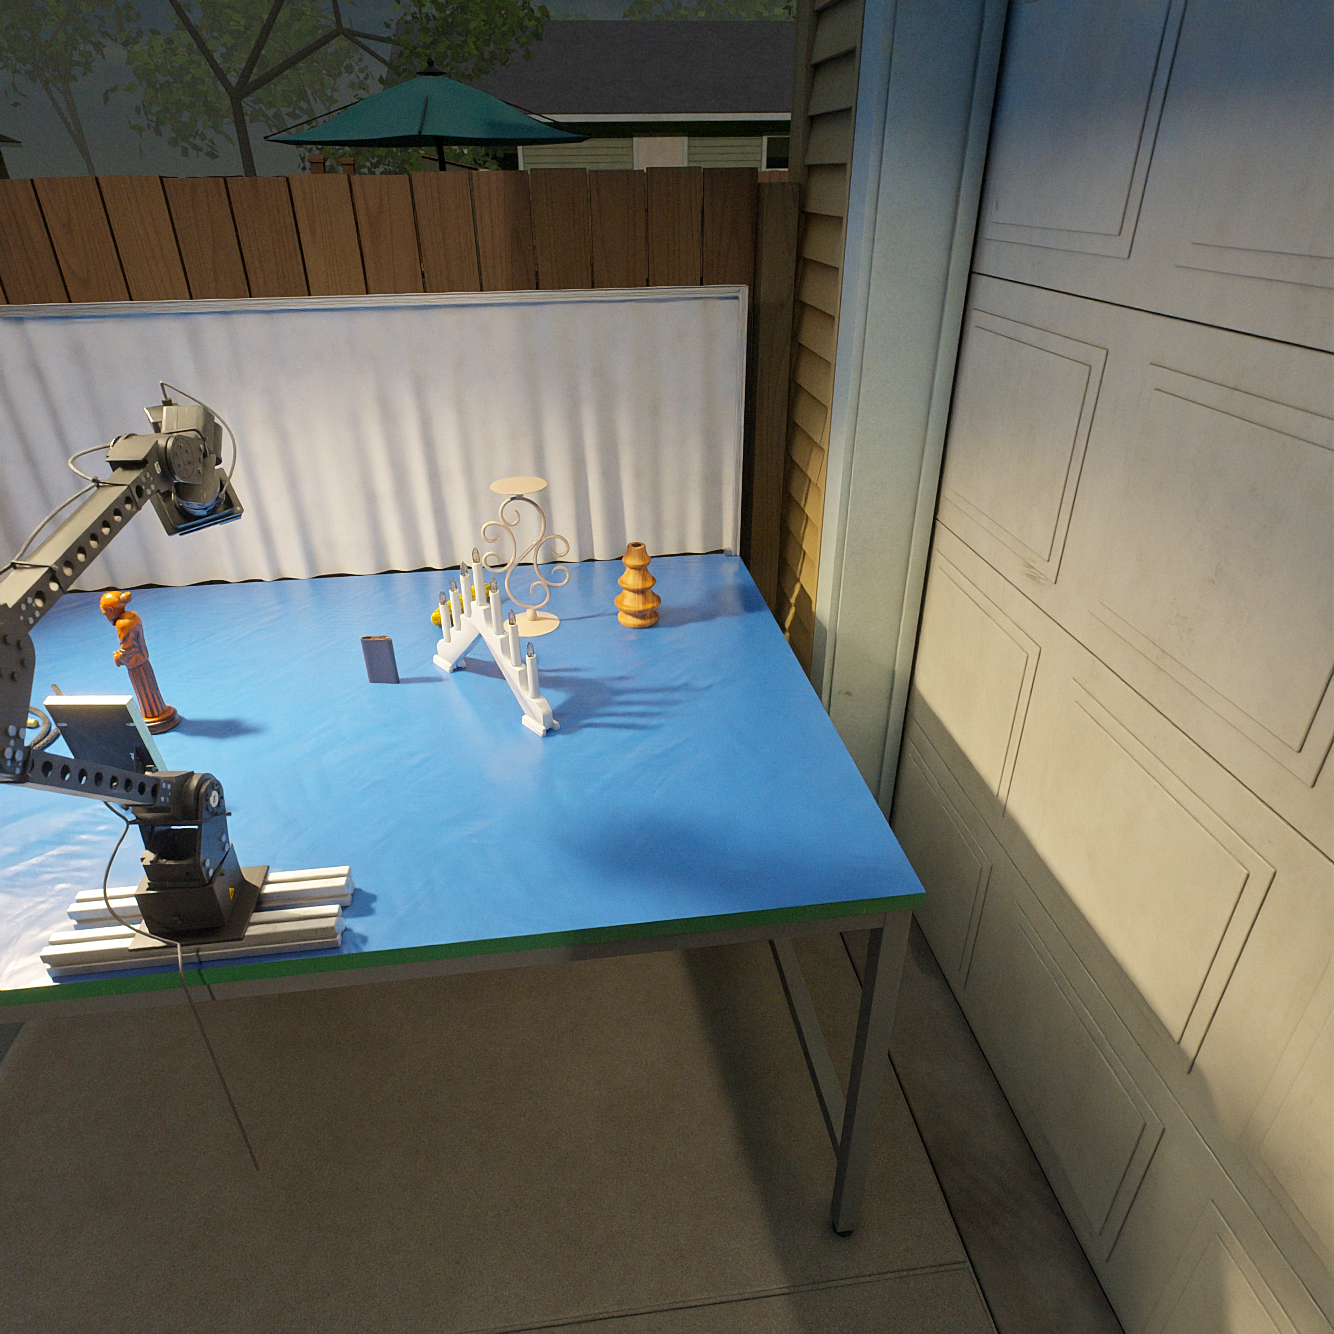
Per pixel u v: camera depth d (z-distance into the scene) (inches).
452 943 46.52
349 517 86.75
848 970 88.88
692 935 49.09
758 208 87.42
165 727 64.52
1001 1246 65.95
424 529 89.12
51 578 35.91
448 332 80.04
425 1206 69.02
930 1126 74.28
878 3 63.44
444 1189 70.16
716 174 85.82
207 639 77.42
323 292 86.72
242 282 85.46
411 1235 67.15
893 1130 74.02
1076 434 58.50
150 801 40.94
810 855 52.06
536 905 48.77
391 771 59.91
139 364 78.20
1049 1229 66.96
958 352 75.06
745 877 50.50
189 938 44.52
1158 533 50.90
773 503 100.00
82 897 47.49
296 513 85.87
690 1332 61.30
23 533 83.27
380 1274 64.79
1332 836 40.85
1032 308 63.10
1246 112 42.51
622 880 50.41
